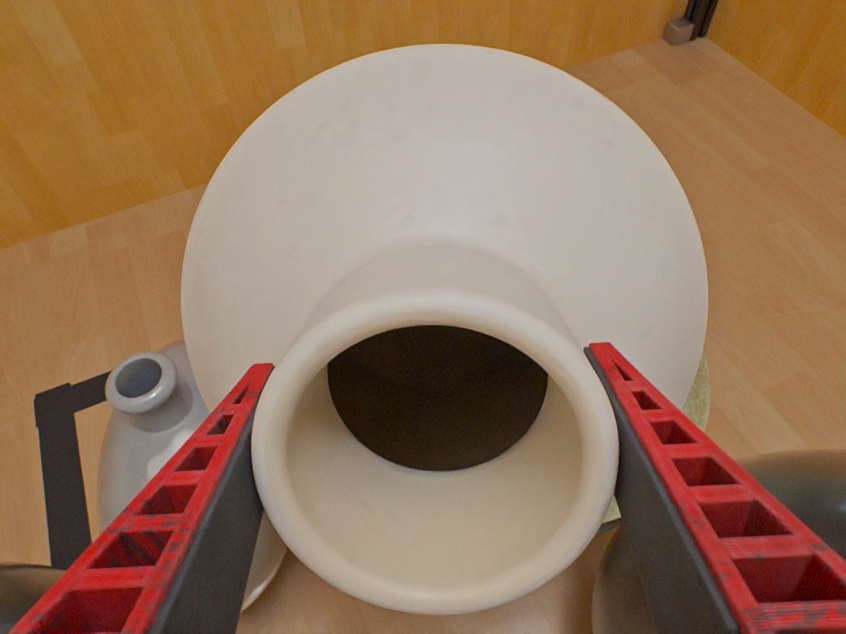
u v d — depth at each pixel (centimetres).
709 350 60.7
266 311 13.1
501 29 79.4
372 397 26.0
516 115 12.6
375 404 25.4
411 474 13.3
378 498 12.1
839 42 74.1
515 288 9.7
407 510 12.1
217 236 14.0
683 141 78.8
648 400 9.5
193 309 15.0
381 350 29.1
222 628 8.0
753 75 86.2
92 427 58.8
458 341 28.8
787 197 72.3
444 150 12.3
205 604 7.5
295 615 48.4
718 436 55.5
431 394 28.1
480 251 11.7
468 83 12.9
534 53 84.6
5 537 53.0
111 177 72.1
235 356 14.0
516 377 27.7
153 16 61.1
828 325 61.8
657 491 7.7
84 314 66.8
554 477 10.7
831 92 77.3
